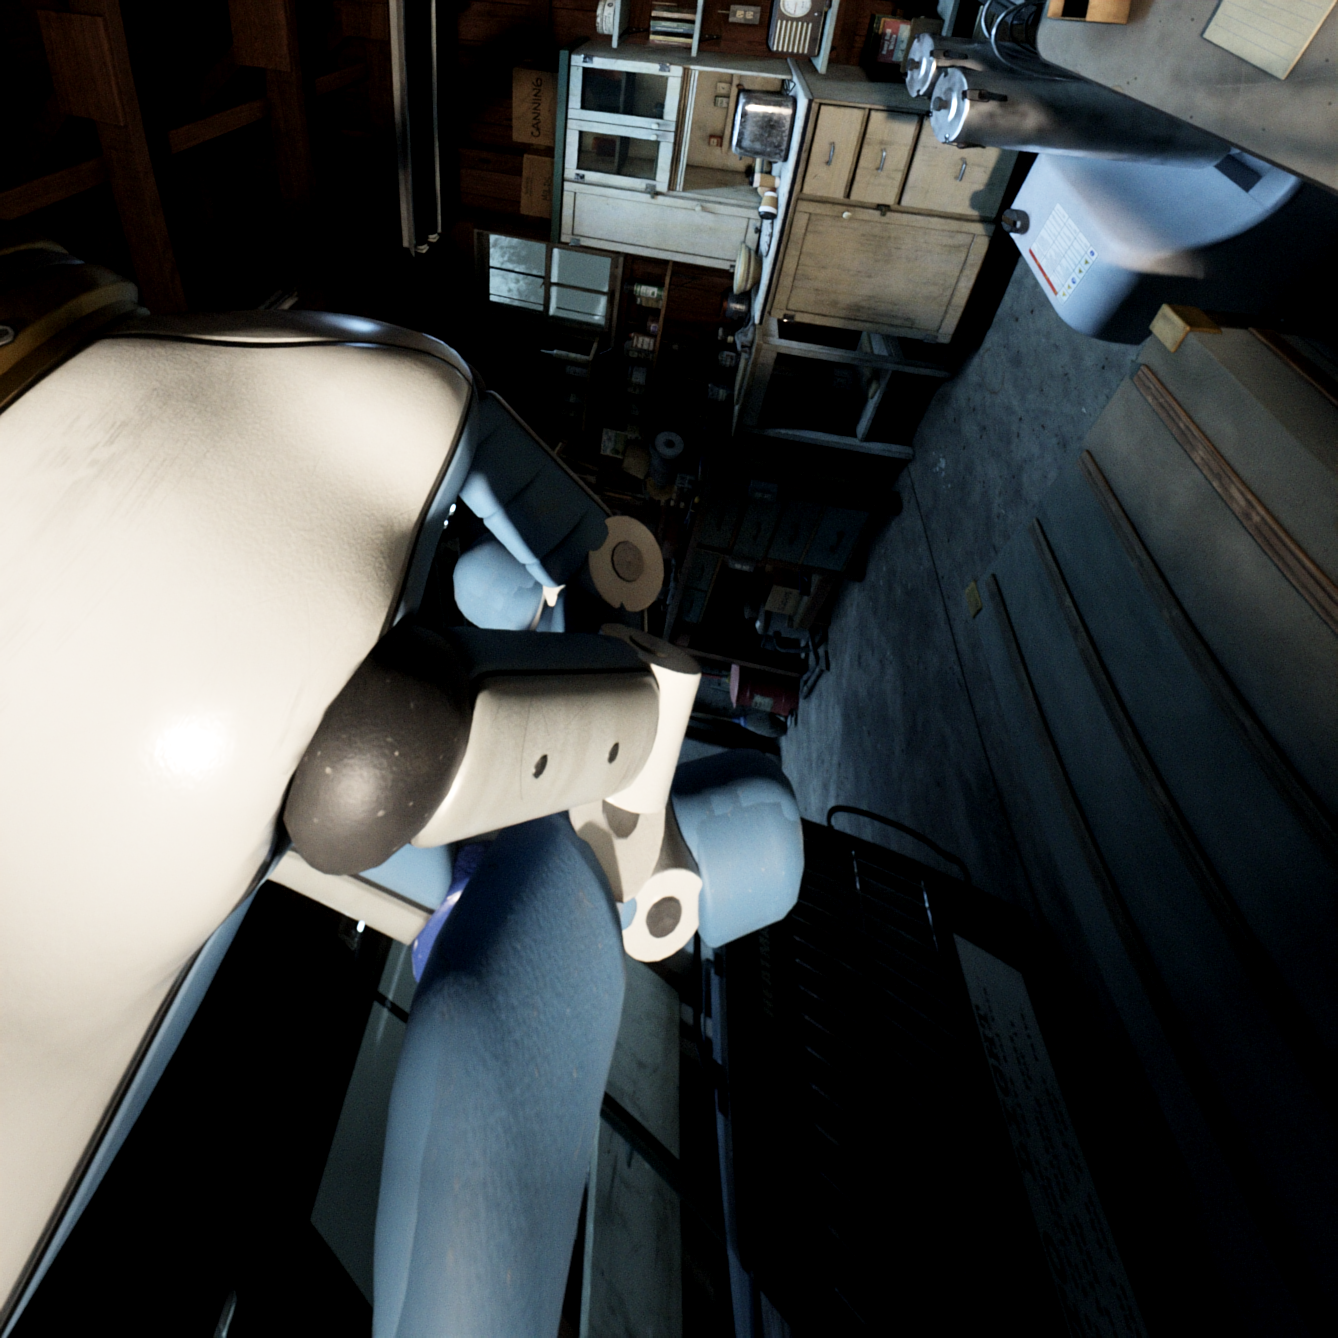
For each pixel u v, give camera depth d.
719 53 2.390
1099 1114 0.940
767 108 1.889
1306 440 0.433
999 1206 0.902
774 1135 0.905
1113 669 0.553
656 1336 1.780
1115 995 0.516
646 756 0.062
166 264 1.526
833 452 2.545
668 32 2.340
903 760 1.648
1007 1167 0.910
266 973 2.378
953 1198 0.897
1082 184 1.081
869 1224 0.881
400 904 0.068
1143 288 0.898
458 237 3.051
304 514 0.056
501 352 3.360
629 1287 1.806
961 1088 0.950
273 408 0.067
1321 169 0.297
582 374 3.020
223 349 0.076
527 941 0.053
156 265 1.528
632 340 2.792
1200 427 0.537
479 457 0.101
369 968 2.362
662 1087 1.986
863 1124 0.921
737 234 2.304
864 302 1.959
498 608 0.100
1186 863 0.454
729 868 0.079
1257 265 0.822
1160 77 0.449
